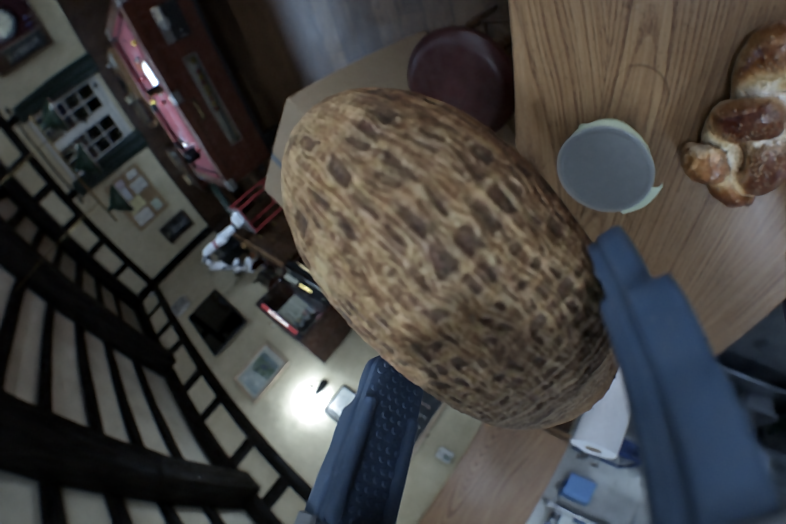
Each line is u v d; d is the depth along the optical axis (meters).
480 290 0.073
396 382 0.120
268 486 2.052
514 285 0.072
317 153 0.084
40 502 0.591
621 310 0.051
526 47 0.314
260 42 2.035
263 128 3.073
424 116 0.080
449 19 1.214
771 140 0.156
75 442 0.873
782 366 1.086
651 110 0.270
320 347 2.632
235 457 2.259
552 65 0.312
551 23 0.273
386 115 0.081
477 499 1.343
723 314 0.359
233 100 2.211
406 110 0.081
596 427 0.561
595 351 0.076
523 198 0.076
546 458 1.359
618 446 0.523
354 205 0.078
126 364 2.510
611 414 0.563
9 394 0.687
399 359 0.090
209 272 4.227
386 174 0.075
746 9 0.129
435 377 0.087
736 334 0.357
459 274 0.072
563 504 1.530
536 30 0.290
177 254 4.655
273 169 1.419
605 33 0.244
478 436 1.557
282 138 1.143
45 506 0.587
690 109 0.235
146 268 4.239
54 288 1.873
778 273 0.250
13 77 1.783
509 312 0.073
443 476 1.898
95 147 3.101
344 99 0.090
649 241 0.390
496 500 1.309
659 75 0.236
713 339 0.402
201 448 2.368
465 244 0.072
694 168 0.237
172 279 4.393
